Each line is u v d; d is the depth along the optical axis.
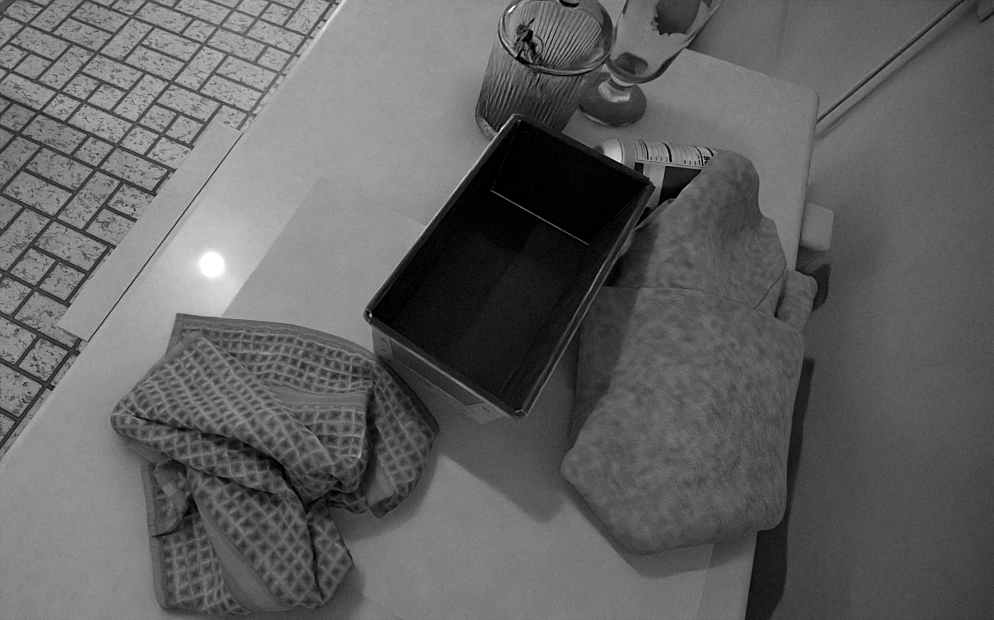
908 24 0.589
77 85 1.670
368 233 0.465
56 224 1.457
